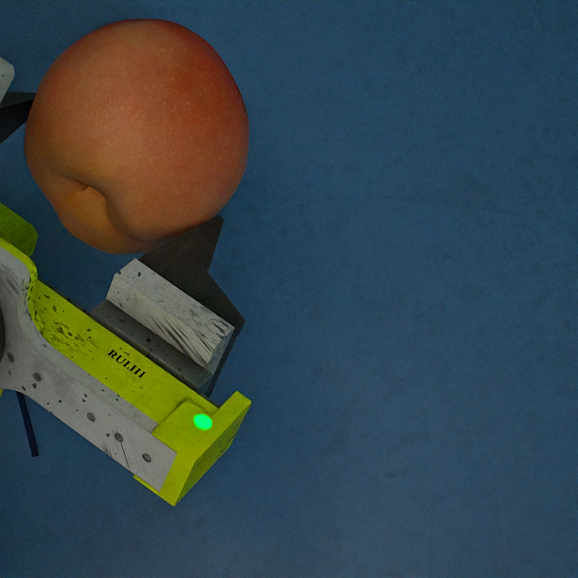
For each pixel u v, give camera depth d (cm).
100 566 61.0
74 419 39.5
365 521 61.4
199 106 44.3
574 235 65.0
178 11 68.6
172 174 44.0
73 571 60.9
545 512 61.4
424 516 61.4
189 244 44.1
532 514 61.3
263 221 65.4
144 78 43.7
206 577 60.8
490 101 67.0
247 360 63.5
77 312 40.6
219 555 61.1
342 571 60.8
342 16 68.4
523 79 67.3
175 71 44.2
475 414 62.7
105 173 43.6
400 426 62.6
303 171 66.1
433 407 62.8
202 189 45.0
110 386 39.0
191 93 44.3
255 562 60.9
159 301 40.5
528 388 63.0
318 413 62.8
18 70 67.9
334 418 62.7
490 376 63.2
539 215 65.3
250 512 61.6
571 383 63.0
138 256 65.0
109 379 39.1
